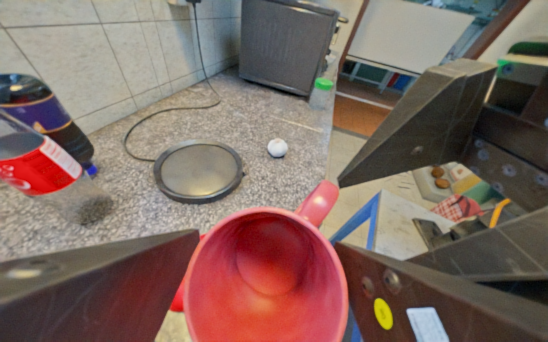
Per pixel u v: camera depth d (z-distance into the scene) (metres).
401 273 0.054
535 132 0.083
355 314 0.075
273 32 0.612
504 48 1.464
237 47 0.892
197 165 0.363
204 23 0.619
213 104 0.576
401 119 0.111
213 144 0.418
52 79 0.314
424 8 2.018
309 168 0.441
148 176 0.343
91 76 0.365
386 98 3.832
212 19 0.651
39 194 0.199
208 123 0.505
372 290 0.066
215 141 0.419
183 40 0.558
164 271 0.064
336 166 1.863
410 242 0.466
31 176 0.183
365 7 1.539
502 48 1.467
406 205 0.560
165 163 0.353
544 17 1.305
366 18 2.218
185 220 0.294
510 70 0.092
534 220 0.054
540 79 0.080
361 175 0.139
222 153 0.402
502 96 0.103
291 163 0.443
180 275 0.079
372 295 0.066
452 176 1.848
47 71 0.305
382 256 0.071
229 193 0.343
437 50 2.211
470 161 0.120
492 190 1.391
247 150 0.449
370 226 0.532
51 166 0.192
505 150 0.098
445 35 2.106
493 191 1.394
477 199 1.482
